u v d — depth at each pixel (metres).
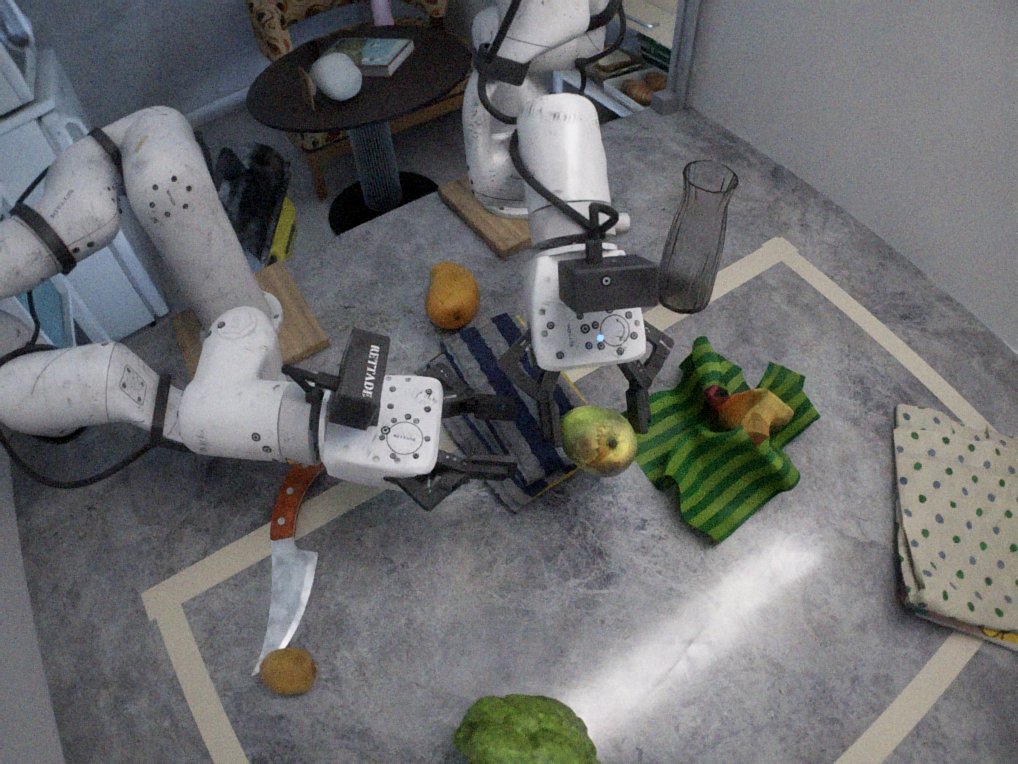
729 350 0.787
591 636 0.585
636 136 1.079
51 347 0.548
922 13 0.654
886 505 0.649
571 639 0.584
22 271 0.521
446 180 2.204
